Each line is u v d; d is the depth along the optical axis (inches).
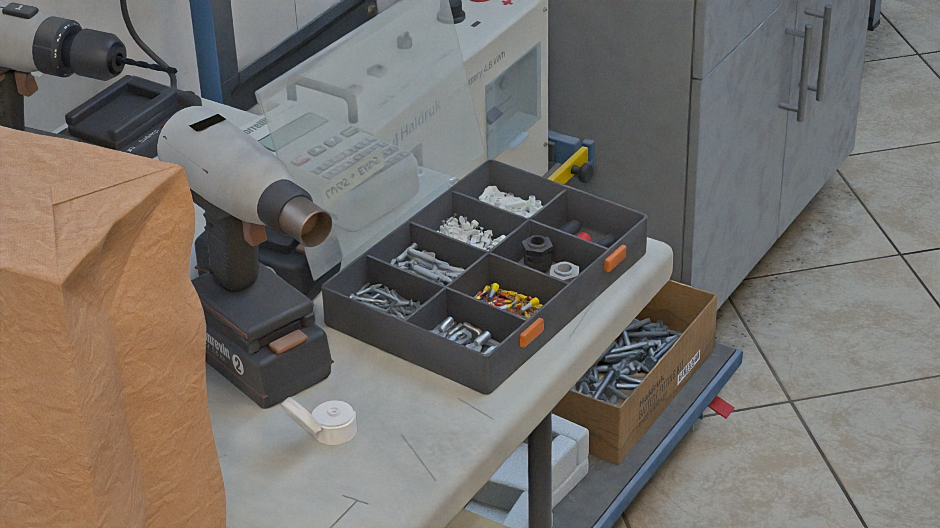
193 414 54.91
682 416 103.30
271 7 94.68
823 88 114.37
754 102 109.29
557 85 106.70
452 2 94.55
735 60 104.63
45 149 51.66
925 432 110.65
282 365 63.57
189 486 55.79
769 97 111.28
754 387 114.50
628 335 108.25
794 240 127.51
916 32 151.63
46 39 68.34
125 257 50.57
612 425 98.63
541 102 100.52
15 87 71.27
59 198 49.57
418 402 64.29
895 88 144.25
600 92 105.28
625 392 104.77
